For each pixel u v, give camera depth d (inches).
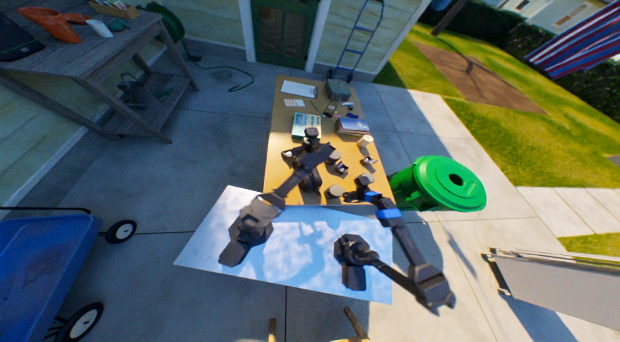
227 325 38.40
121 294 37.55
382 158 80.56
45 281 30.42
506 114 144.25
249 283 43.46
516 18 296.00
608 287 39.04
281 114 42.52
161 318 36.83
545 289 47.51
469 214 72.63
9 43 28.75
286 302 43.03
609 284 39.00
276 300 42.73
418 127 102.92
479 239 66.50
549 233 76.60
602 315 39.06
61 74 30.47
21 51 30.12
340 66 108.27
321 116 45.55
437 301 14.95
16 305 28.26
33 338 25.62
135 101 53.98
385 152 83.45
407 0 76.62
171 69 83.65
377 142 86.45
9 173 35.86
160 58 76.95
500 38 320.45
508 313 53.15
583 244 76.58
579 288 42.52
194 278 41.70
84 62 33.19
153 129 51.42
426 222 65.64
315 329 41.24
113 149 55.23
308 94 49.81
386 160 80.38
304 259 28.76
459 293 53.33
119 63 39.78
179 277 41.21
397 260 54.94
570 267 44.30
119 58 39.69
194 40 90.41
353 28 79.61
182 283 40.72
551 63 37.33
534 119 151.83
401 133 95.48
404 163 81.94
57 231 34.52
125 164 53.39
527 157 108.59
